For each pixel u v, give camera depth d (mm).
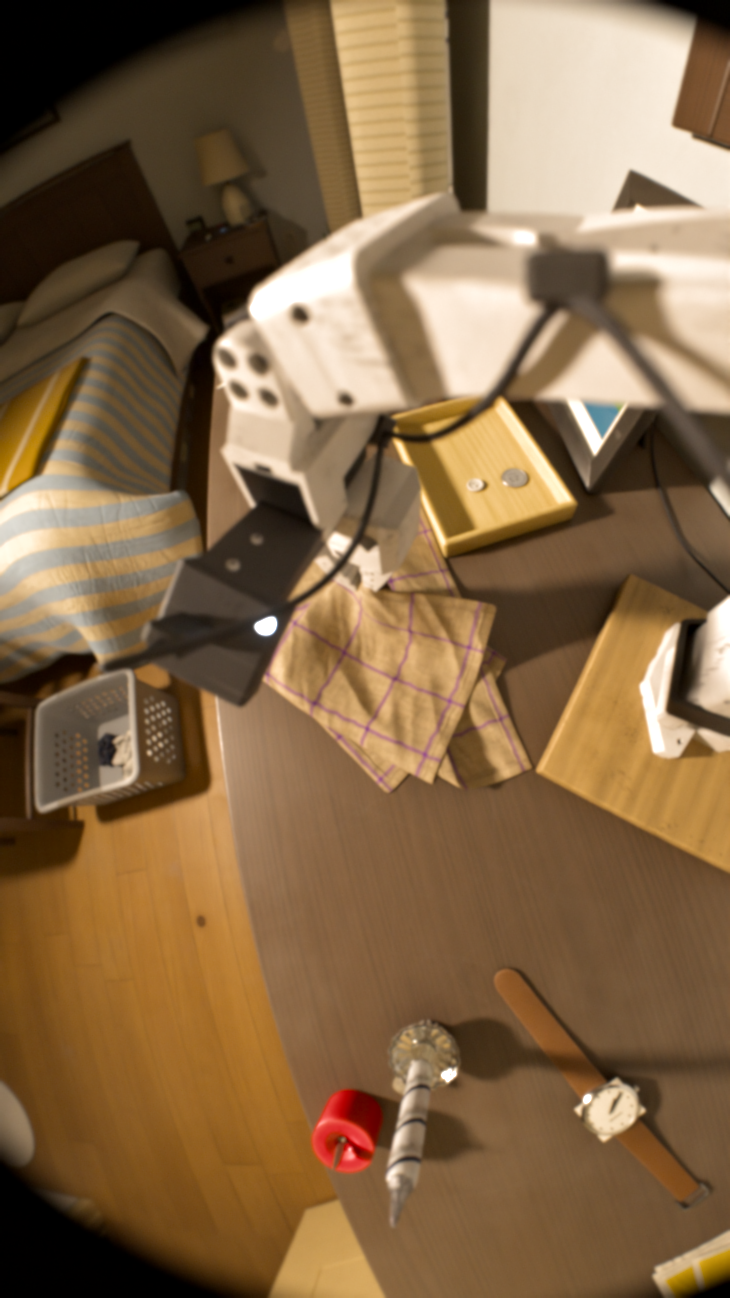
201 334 1302
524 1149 165
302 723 269
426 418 361
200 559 104
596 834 235
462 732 260
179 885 939
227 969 859
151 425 1037
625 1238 132
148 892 930
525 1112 175
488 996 203
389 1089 183
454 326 61
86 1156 603
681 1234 128
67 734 976
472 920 220
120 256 1142
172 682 1158
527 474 336
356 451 129
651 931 211
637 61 165
